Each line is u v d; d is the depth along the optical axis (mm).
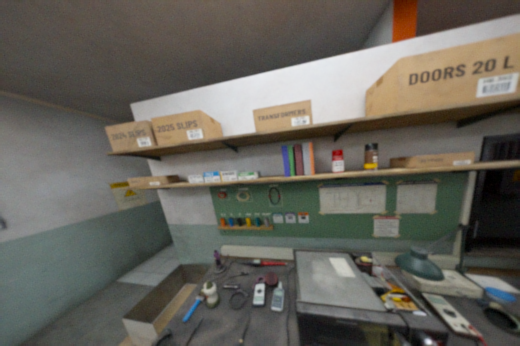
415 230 871
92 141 1785
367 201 886
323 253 821
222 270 994
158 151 905
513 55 463
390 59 720
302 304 522
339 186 898
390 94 583
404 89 537
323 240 1023
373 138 815
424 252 577
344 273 662
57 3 667
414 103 541
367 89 732
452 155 583
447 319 579
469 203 776
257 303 720
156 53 981
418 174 813
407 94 539
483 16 907
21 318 1216
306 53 1090
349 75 769
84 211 1652
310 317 492
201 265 1189
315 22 857
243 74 1272
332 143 863
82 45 881
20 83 1158
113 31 813
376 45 913
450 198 796
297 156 700
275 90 857
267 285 850
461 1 805
